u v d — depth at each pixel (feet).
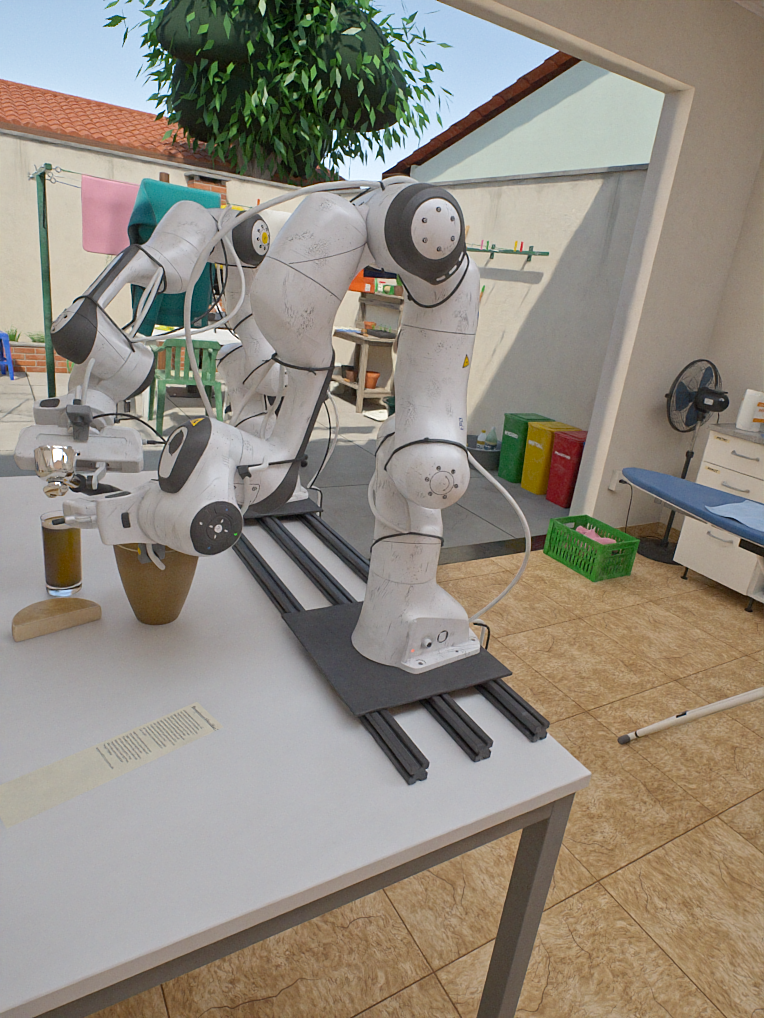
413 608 3.349
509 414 16.645
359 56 32.982
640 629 9.982
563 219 16.097
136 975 2.043
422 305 2.839
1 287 22.416
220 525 2.590
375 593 3.385
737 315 12.546
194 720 2.992
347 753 2.912
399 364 3.036
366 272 14.144
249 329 4.904
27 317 23.115
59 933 2.009
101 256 23.641
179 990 4.326
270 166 37.745
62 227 22.724
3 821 2.361
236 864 2.312
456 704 3.187
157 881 2.214
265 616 3.945
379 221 2.597
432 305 2.824
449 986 4.564
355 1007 4.359
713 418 13.113
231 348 5.223
